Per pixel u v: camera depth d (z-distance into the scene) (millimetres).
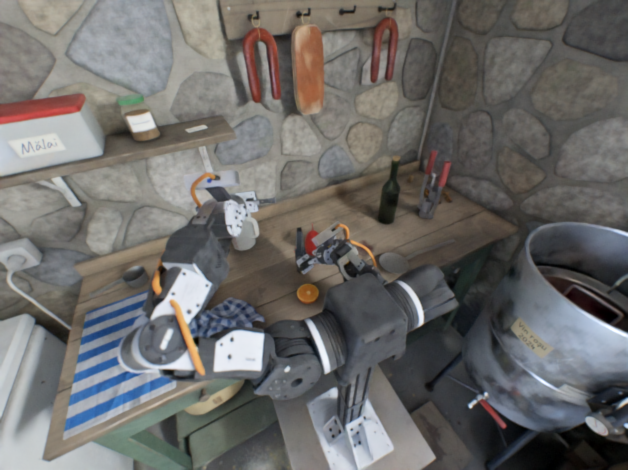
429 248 1040
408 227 1163
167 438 1339
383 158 1411
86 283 993
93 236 974
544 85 915
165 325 314
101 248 1011
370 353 454
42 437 838
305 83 913
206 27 786
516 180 1093
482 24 1023
